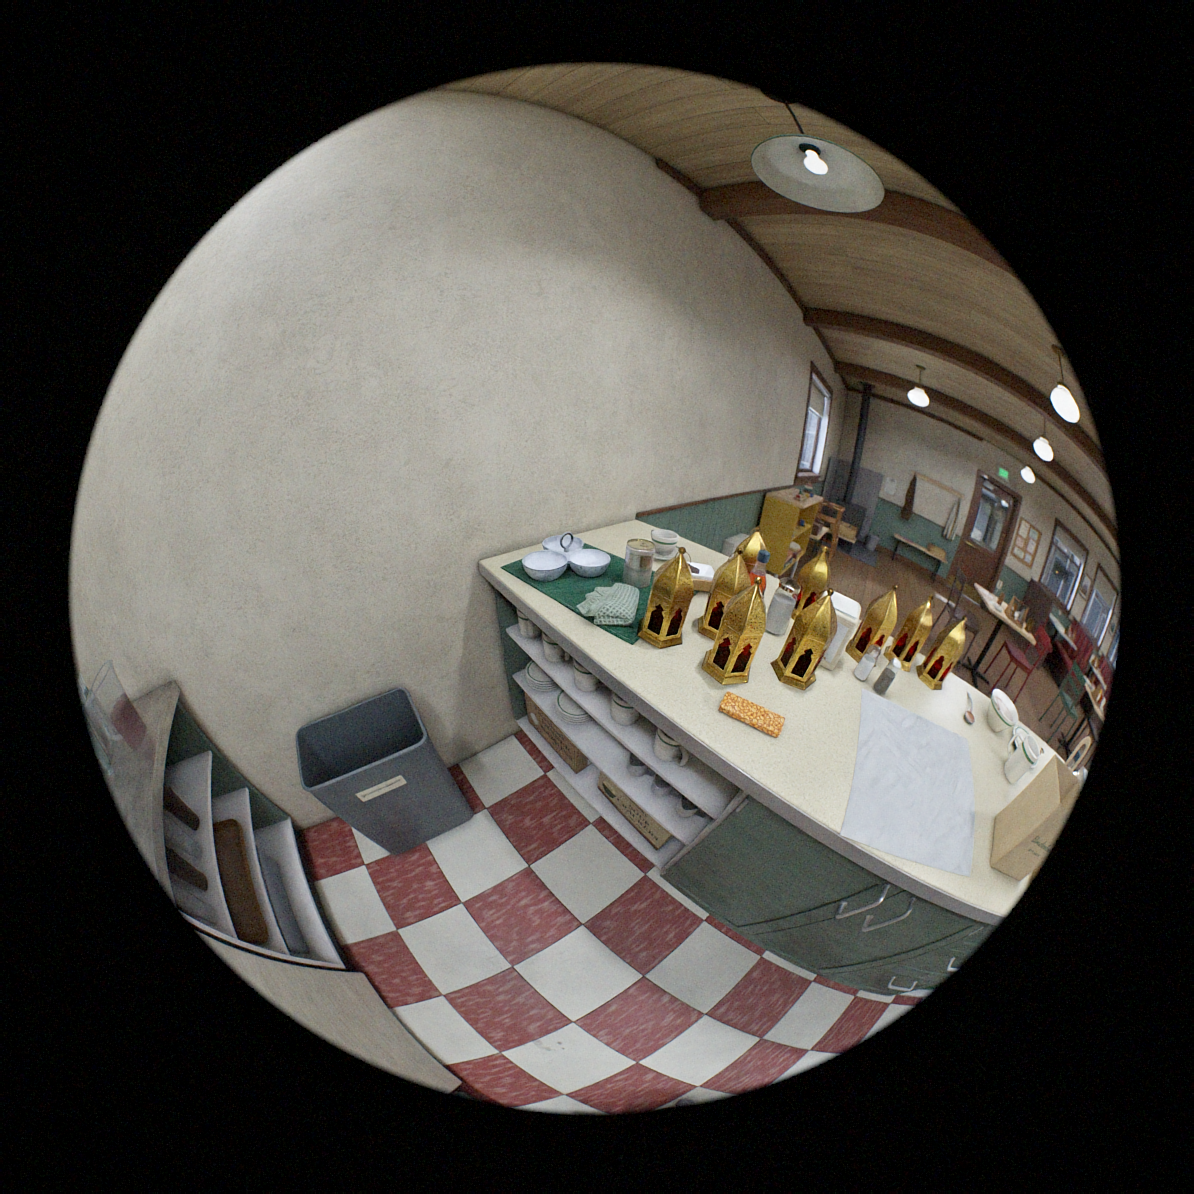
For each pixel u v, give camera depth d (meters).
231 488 0.375
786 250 0.974
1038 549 1.454
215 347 0.176
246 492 0.410
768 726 0.449
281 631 0.580
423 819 0.831
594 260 0.685
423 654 0.939
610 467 1.152
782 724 0.450
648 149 0.383
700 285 0.989
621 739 0.742
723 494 1.836
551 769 1.278
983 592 1.493
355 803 0.615
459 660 1.049
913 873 0.162
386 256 0.357
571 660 0.983
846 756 0.388
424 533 0.797
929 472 3.135
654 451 1.272
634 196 0.570
